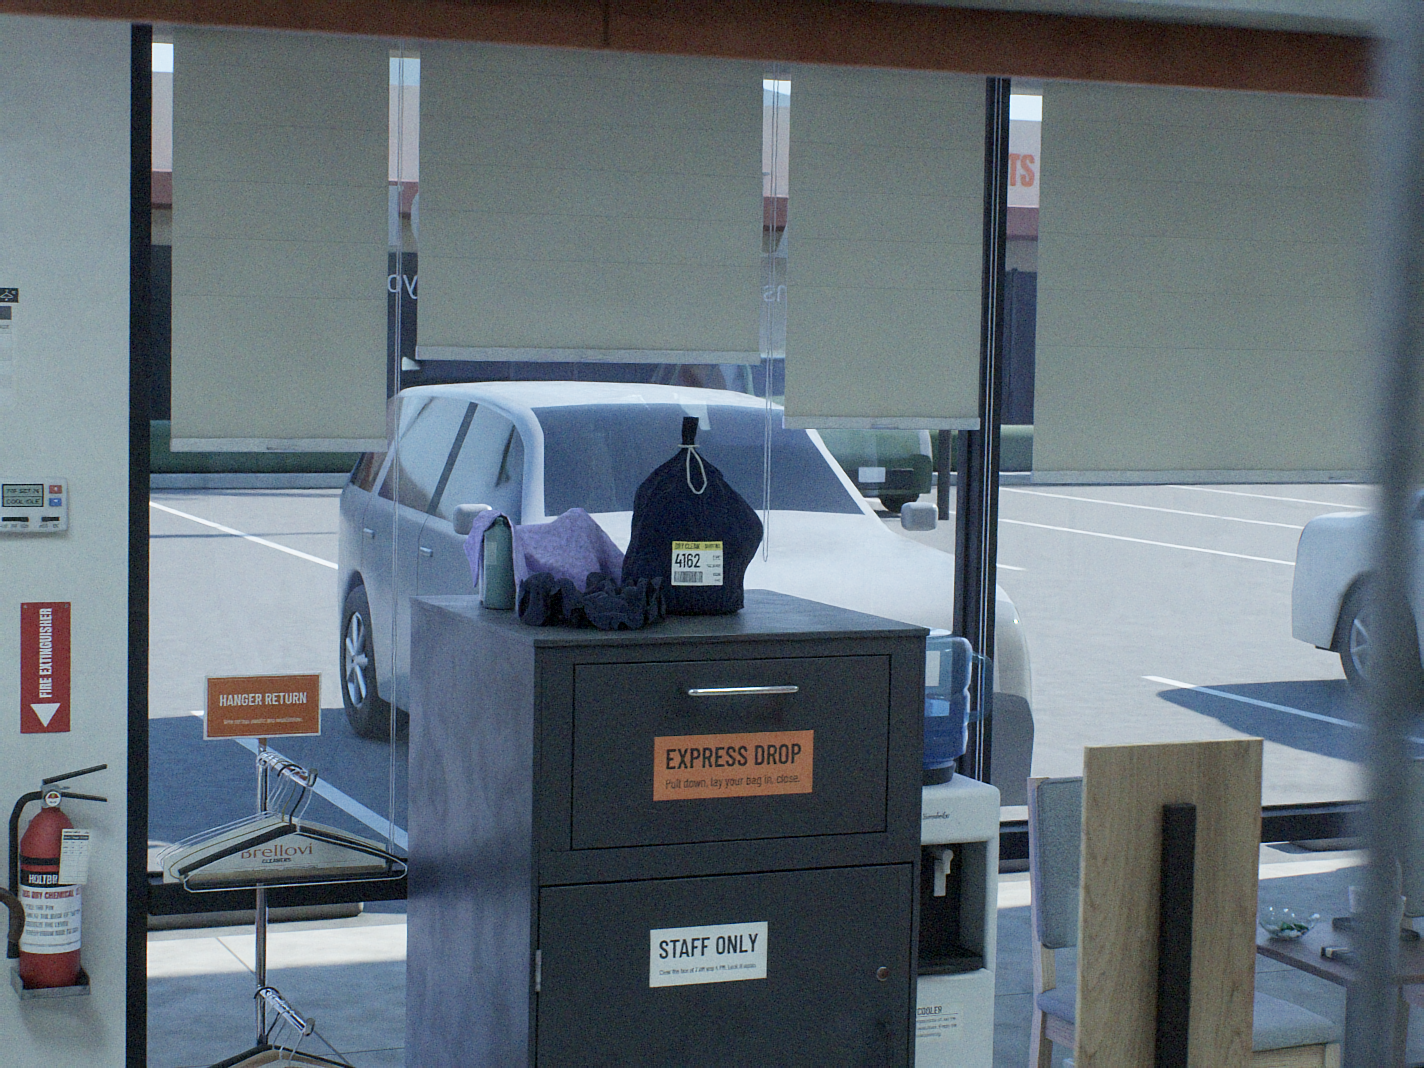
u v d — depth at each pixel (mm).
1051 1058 5698
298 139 5074
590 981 4635
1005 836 5811
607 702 4608
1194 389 5880
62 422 4946
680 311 5397
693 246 5399
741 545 4973
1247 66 2218
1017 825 5898
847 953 4824
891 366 5590
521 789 4618
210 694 4983
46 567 4954
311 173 5089
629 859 4646
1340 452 6042
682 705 4662
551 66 5260
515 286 5259
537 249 5272
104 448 4979
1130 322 5806
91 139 4927
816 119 5487
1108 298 5780
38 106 4886
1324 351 6005
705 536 4939
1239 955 3604
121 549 5005
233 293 5046
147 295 5038
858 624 4869
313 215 5095
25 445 4923
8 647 4939
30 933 4897
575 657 4579
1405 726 377
